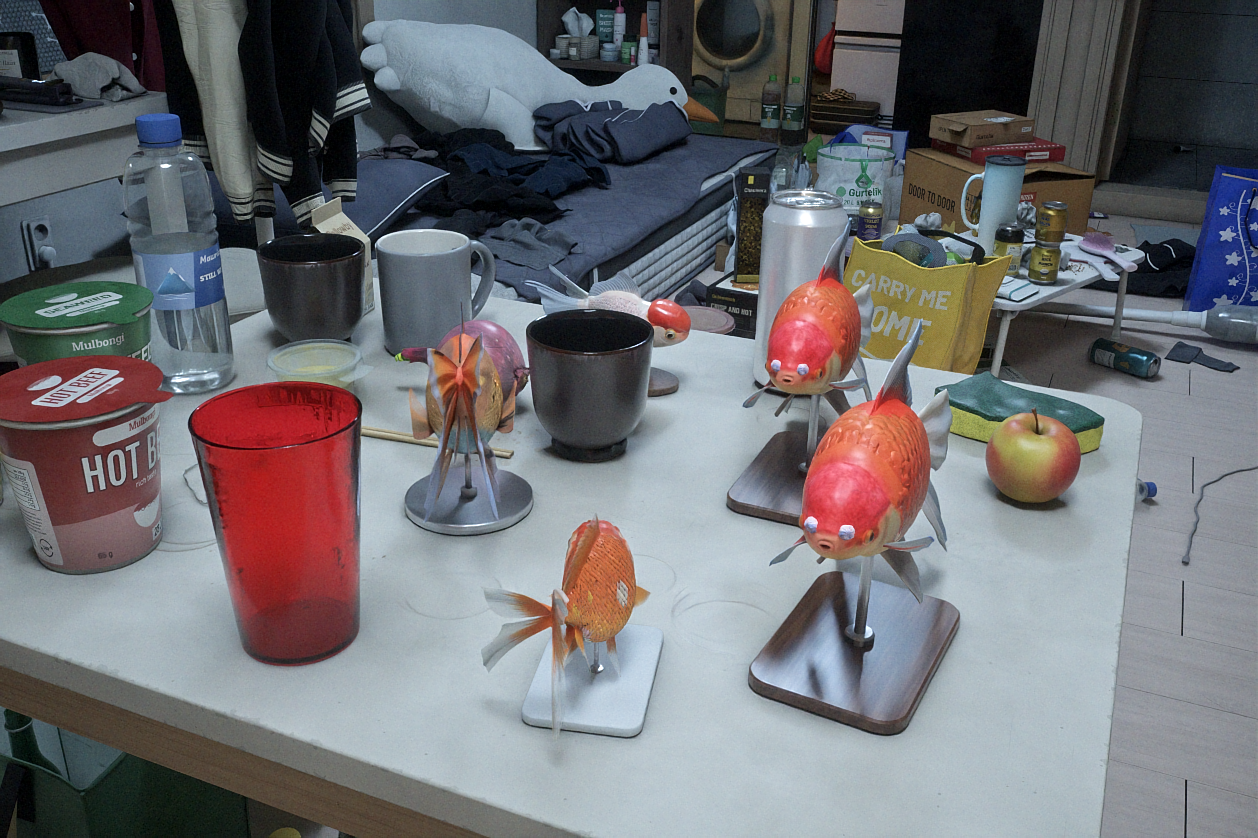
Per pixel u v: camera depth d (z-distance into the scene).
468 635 0.647
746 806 0.530
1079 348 3.128
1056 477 0.769
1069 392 0.978
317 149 1.989
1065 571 0.719
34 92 1.937
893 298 2.570
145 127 0.866
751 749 0.565
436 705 0.591
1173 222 4.355
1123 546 0.748
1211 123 5.673
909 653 0.624
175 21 1.945
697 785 0.542
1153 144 5.730
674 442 0.876
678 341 0.941
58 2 2.051
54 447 0.651
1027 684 0.616
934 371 1.015
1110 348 2.973
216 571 0.702
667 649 0.638
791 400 0.870
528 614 0.546
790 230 0.899
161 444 0.857
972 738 0.576
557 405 0.813
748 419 0.916
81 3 2.044
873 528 0.536
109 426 0.660
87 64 2.010
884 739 0.574
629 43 4.694
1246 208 3.164
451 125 3.888
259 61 1.883
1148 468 2.480
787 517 0.763
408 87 3.767
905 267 2.513
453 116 3.859
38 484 0.663
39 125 1.824
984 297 2.552
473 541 0.739
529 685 0.607
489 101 3.822
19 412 0.650
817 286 0.740
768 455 0.839
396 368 0.999
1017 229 2.718
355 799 0.640
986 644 0.648
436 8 4.138
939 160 3.852
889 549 0.601
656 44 4.738
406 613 0.665
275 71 1.962
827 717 0.588
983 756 0.564
